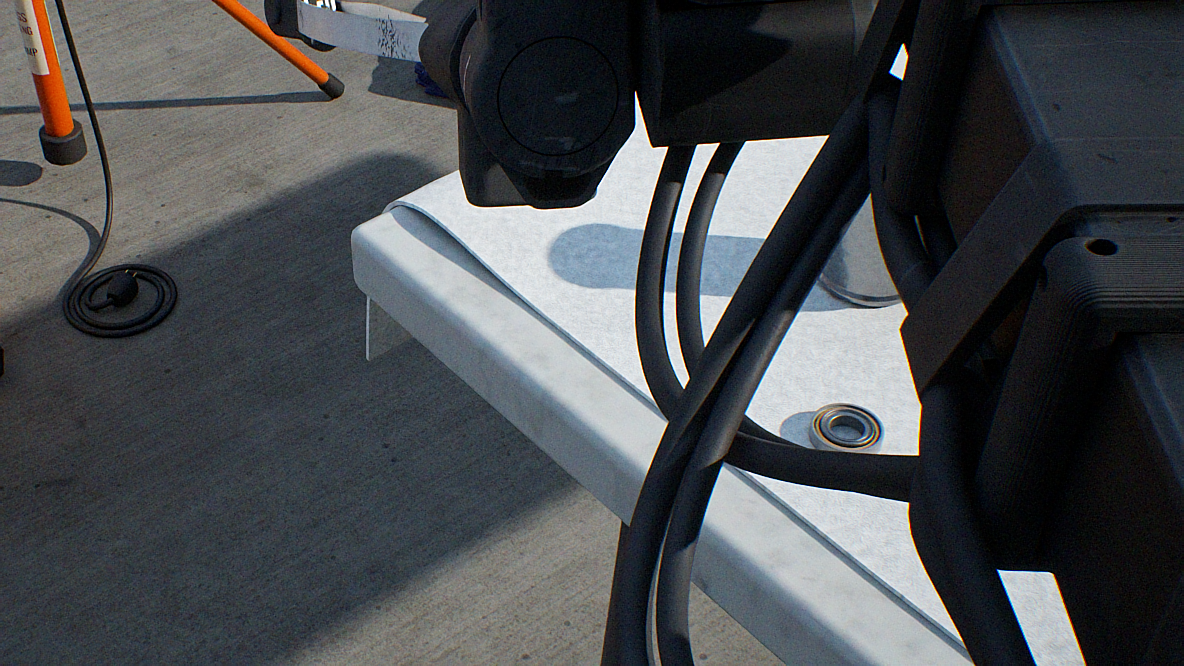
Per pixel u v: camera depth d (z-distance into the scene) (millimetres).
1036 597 621
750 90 372
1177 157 212
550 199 414
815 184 302
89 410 1788
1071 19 242
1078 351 190
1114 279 185
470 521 1628
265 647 1522
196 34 2407
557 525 1617
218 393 1797
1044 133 222
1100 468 192
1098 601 193
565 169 405
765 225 806
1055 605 618
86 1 2502
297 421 1755
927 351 232
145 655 1523
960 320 225
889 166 276
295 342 1856
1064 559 205
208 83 2300
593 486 725
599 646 1500
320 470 1695
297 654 1513
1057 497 207
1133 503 183
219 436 1744
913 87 261
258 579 1586
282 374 1815
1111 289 184
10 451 1746
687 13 367
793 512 663
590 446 710
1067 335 189
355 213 2041
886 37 292
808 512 660
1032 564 217
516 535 1610
